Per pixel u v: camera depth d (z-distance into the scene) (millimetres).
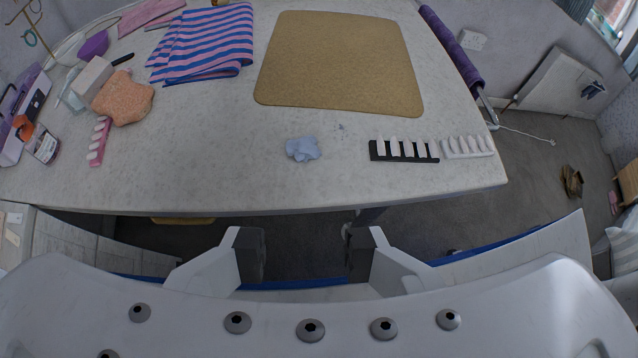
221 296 74
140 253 586
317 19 390
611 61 650
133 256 547
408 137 279
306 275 884
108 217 878
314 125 284
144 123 285
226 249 77
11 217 191
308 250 931
